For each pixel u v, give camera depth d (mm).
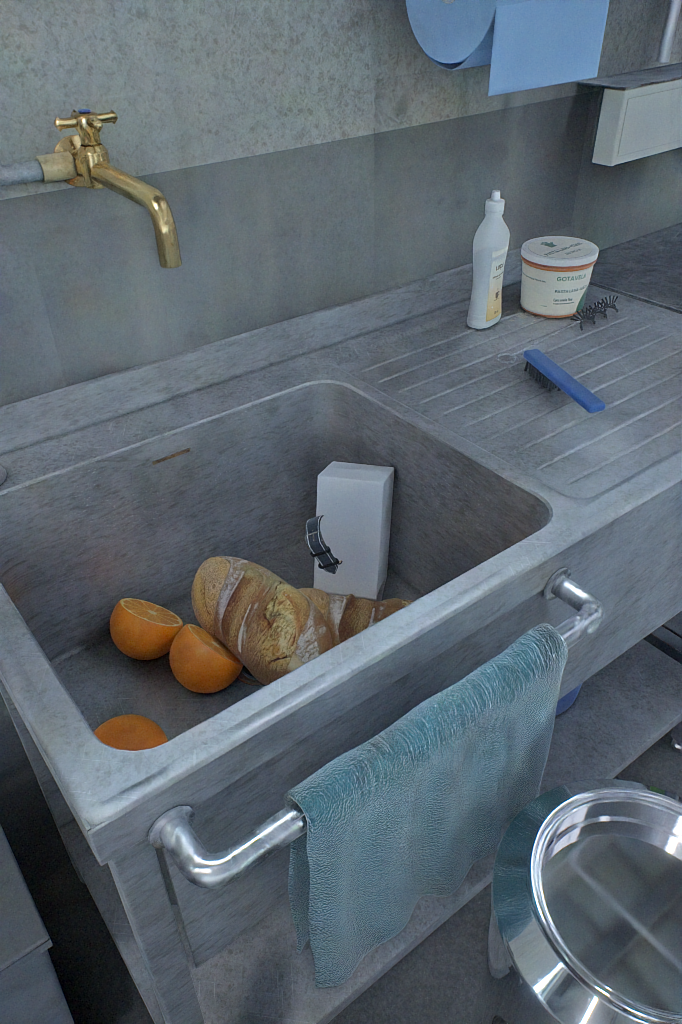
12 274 941
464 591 788
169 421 1086
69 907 1450
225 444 1127
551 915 686
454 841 810
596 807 745
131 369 1083
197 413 1103
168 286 1070
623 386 1151
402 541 1190
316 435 1225
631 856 728
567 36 1036
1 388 997
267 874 791
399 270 1313
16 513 977
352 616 1067
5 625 765
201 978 1158
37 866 1459
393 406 1106
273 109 1045
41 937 976
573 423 1064
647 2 1376
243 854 608
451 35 1011
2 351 976
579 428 1057
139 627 1043
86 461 1007
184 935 1207
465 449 1008
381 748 671
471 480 1010
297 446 1213
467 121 1254
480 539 1037
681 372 1181
